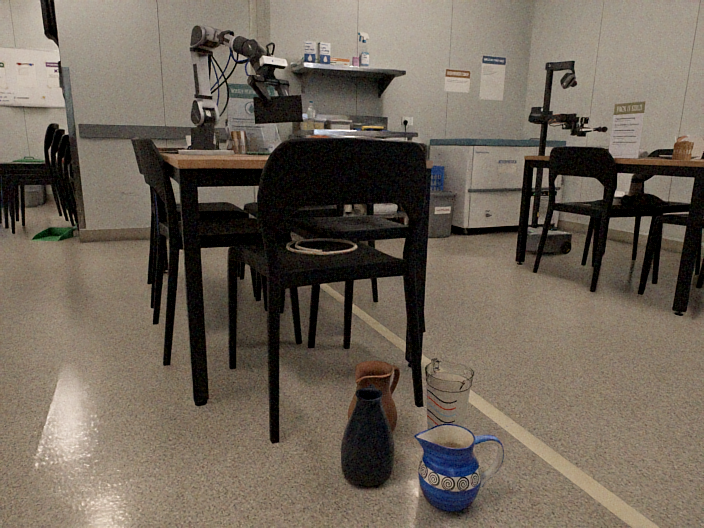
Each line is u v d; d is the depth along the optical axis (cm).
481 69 504.9
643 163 256.3
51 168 445.6
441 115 499.3
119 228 409.1
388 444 116.9
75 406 152.5
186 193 138.5
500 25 502.6
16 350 192.6
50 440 135.0
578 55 467.6
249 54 171.2
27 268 316.9
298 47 432.0
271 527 105.5
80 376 172.1
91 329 215.5
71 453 129.5
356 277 142.8
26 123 642.9
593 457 131.4
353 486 118.7
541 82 511.9
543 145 391.9
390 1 454.1
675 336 218.4
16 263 329.4
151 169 172.4
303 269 135.0
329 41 441.0
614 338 214.9
